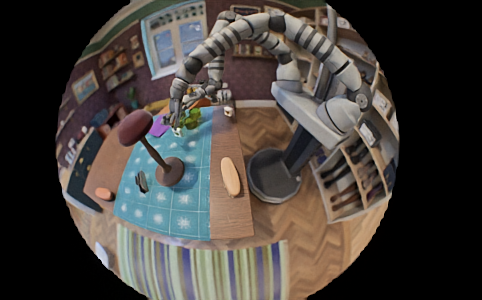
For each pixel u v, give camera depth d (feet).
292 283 1.036
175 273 1.634
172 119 1.238
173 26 3.275
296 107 1.360
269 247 2.395
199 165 1.343
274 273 1.618
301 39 0.594
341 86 0.984
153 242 2.380
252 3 2.223
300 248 2.089
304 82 4.009
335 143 0.938
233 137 1.632
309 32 0.463
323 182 3.374
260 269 1.847
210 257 2.281
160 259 1.937
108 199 0.816
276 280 1.362
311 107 1.275
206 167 1.321
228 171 1.107
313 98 1.457
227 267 2.013
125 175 1.216
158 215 0.908
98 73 2.623
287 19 0.489
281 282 1.232
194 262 2.099
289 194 2.855
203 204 1.027
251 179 3.321
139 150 1.549
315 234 2.275
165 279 1.299
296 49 4.119
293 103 1.397
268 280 1.440
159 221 0.863
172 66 5.374
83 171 1.887
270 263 1.954
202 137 1.660
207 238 0.789
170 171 1.207
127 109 6.507
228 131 1.721
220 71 1.455
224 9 2.639
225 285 1.456
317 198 3.239
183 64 0.942
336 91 1.135
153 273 1.345
